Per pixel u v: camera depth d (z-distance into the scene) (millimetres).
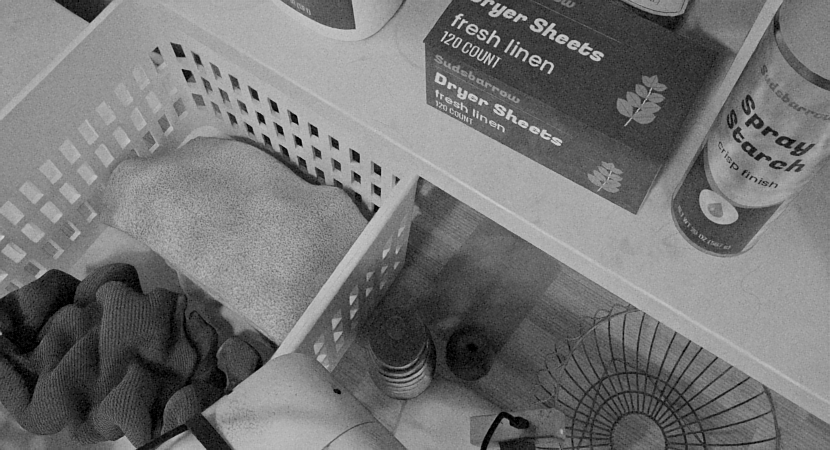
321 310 711
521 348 949
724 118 436
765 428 904
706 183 472
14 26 1365
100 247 1004
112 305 812
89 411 768
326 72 591
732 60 593
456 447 897
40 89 828
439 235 1017
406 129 568
